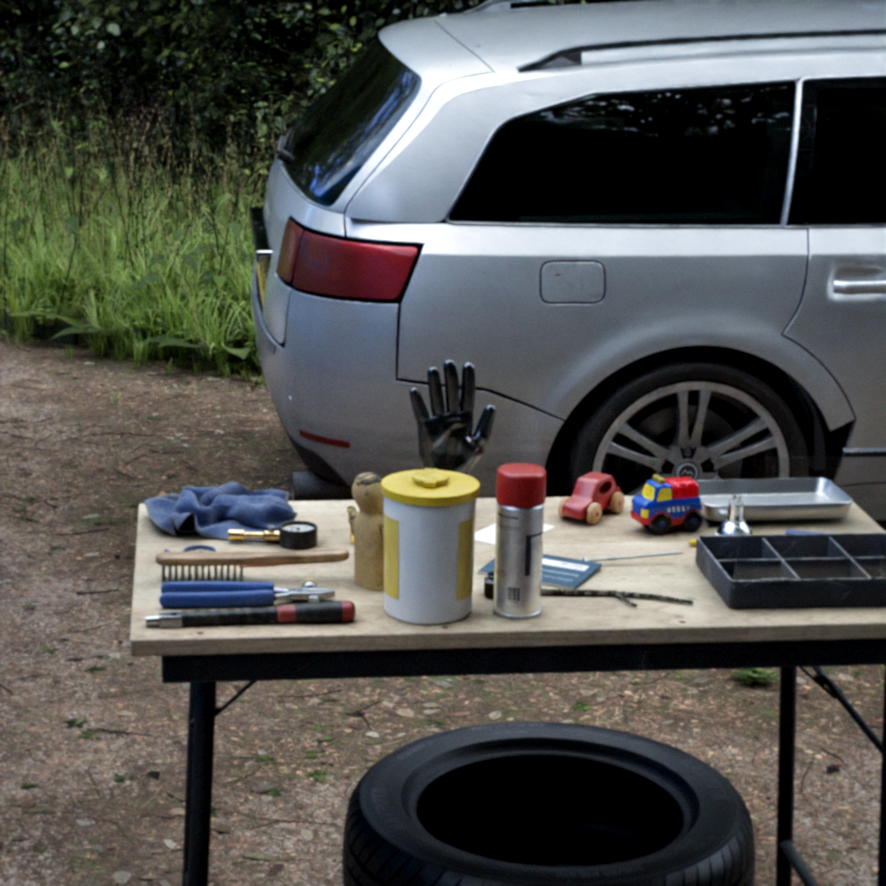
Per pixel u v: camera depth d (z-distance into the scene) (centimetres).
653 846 338.1
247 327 764.5
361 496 278.0
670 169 580.3
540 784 344.1
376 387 511.9
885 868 288.7
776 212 515.0
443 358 506.6
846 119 674.8
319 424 525.2
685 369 509.9
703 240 507.6
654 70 513.4
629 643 270.5
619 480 527.0
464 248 503.5
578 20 562.7
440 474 270.1
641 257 504.7
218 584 277.4
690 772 321.2
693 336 506.5
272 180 585.3
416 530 265.7
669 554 295.7
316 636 264.8
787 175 511.7
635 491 522.8
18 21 1125.1
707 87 513.4
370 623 269.4
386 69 640.6
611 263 504.1
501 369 507.1
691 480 310.1
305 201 529.6
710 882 292.2
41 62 1118.6
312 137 626.4
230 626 267.2
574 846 335.8
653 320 505.9
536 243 504.1
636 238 506.2
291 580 285.3
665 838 337.1
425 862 290.5
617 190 549.9
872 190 674.9
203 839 278.2
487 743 332.1
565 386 508.1
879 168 672.8
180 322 777.7
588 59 518.2
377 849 297.4
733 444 520.6
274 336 536.5
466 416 313.1
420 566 266.9
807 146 512.6
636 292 504.9
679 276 505.6
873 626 274.2
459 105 508.1
